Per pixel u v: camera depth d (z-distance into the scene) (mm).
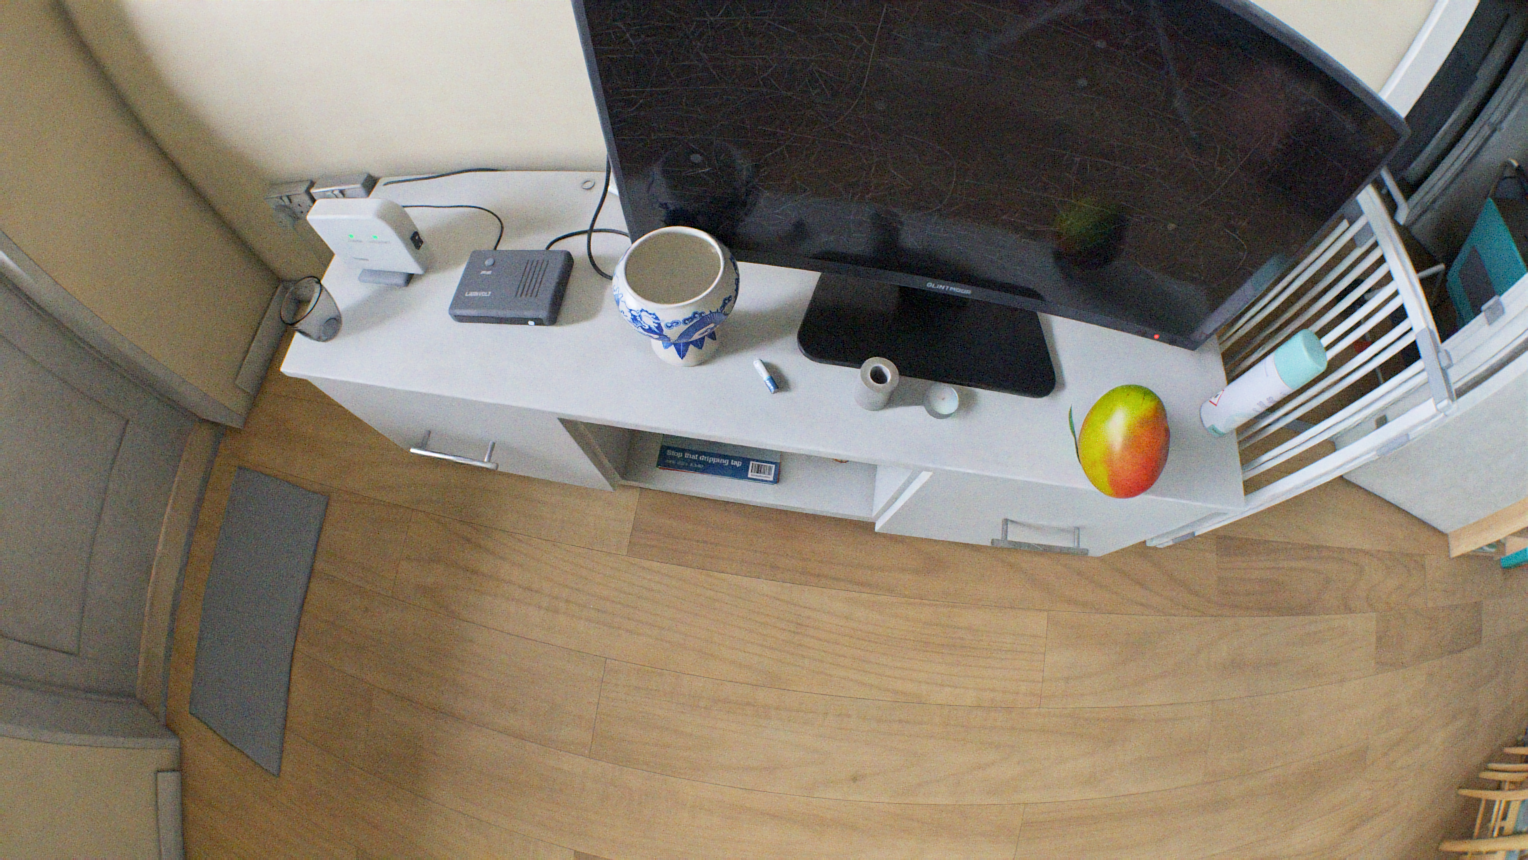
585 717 926
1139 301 546
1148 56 288
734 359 661
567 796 870
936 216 511
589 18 355
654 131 467
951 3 305
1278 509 1042
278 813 792
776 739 915
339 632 962
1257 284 454
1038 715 914
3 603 412
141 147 610
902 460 617
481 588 1008
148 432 956
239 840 744
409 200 776
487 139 742
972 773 880
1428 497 890
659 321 532
